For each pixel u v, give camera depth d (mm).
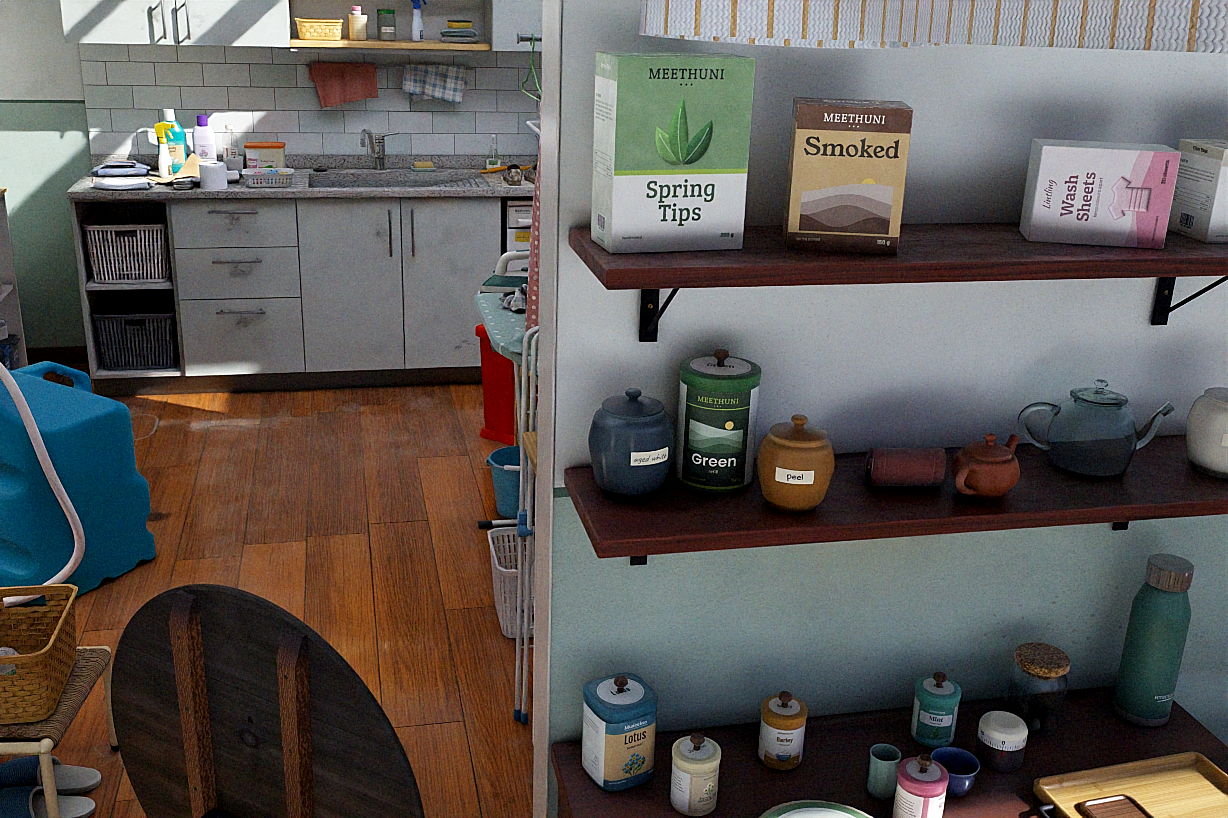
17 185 5380
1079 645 1791
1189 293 1626
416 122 5644
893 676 1736
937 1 250
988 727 1609
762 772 1597
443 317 5396
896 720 1719
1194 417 1546
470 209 5260
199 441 4818
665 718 1676
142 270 5247
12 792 2687
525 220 5310
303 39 5258
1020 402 1627
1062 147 1375
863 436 1593
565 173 1391
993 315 1573
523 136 5770
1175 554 1772
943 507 1433
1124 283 1599
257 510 4233
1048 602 1751
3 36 5172
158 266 5397
